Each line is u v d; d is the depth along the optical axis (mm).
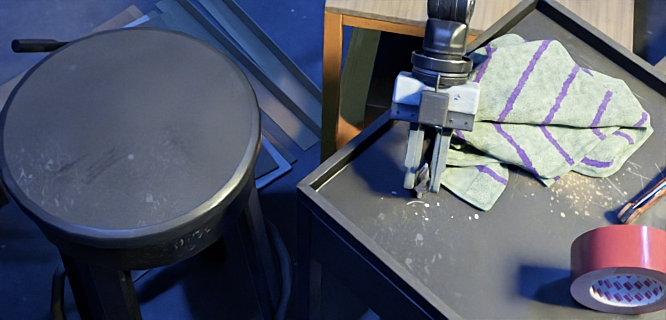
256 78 2215
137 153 1213
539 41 1220
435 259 1123
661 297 1041
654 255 1000
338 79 1692
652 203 1152
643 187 1183
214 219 1234
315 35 2293
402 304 1131
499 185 1169
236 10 2295
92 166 1201
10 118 1238
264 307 1590
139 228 1156
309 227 1201
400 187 1175
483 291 1103
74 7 2323
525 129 1185
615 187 1182
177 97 1262
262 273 1486
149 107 1252
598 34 1283
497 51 1204
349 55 2091
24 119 1238
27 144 1217
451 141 1189
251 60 2184
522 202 1168
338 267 1212
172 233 1167
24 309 1898
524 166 1170
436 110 1069
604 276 1018
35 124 1234
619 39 1507
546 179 1179
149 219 1163
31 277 1936
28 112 1244
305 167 2092
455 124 1092
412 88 1089
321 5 2344
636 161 1204
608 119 1178
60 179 1190
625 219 1136
